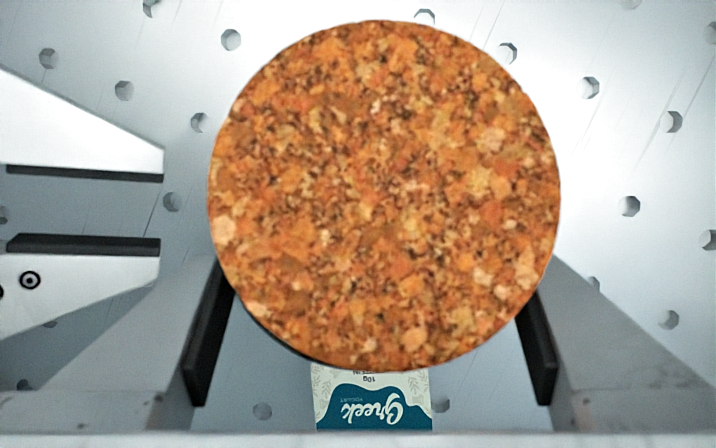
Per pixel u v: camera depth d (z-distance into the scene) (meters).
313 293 0.083
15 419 0.079
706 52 0.335
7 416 0.079
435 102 0.085
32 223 0.384
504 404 0.374
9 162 0.107
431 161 0.085
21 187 0.381
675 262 0.352
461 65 0.086
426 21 0.357
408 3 0.344
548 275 0.102
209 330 0.098
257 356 0.384
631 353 0.086
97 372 0.088
